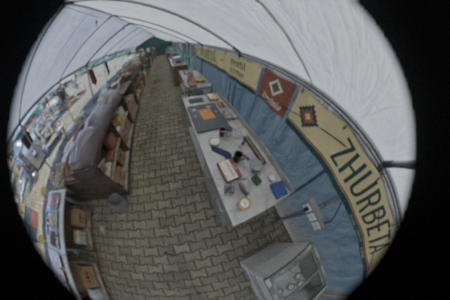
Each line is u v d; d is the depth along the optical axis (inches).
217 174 41.16
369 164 11.55
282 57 25.99
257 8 10.48
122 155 72.42
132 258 36.26
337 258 14.28
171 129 103.06
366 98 7.61
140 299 17.20
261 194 36.56
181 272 36.56
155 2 19.86
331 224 24.07
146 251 41.46
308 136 32.14
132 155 82.03
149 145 89.68
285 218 48.20
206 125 56.31
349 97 13.00
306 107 29.95
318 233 29.40
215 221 57.66
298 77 29.40
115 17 45.65
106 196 55.07
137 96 132.28
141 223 51.88
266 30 16.61
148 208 58.60
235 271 38.07
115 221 48.58
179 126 105.88
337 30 3.95
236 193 36.81
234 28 25.49
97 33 47.21
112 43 111.98
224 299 25.27
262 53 35.32
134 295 18.08
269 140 58.59
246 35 26.03
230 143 50.93
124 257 35.08
